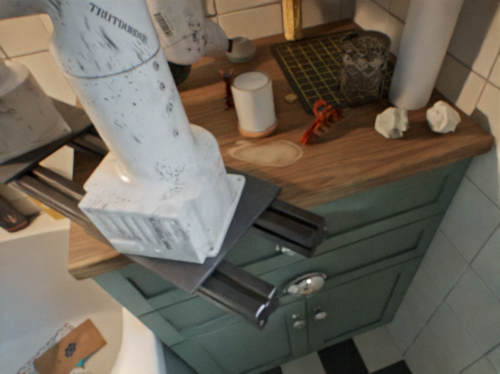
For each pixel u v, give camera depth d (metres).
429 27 0.454
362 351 1.200
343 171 0.486
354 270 0.742
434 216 0.674
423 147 0.507
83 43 0.212
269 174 0.491
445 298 0.795
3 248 0.879
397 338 1.169
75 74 0.229
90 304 1.154
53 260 0.958
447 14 0.440
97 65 0.223
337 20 0.792
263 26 0.748
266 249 0.569
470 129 0.526
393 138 0.524
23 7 0.200
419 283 0.890
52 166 0.823
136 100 0.249
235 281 0.343
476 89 0.519
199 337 0.723
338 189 0.471
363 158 0.500
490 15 0.458
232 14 0.709
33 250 0.912
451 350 0.842
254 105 0.498
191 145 0.316
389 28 0.672
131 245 0.335
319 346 1.083
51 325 1.164
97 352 1.106
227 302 0.332
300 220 0.388
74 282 1.053
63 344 1.126
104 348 1.112
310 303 0.791
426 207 0.635
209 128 0.567
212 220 0.335
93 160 0.534
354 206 0.563
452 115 0.497
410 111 0.563
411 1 0.456
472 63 0.511
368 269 0.759
